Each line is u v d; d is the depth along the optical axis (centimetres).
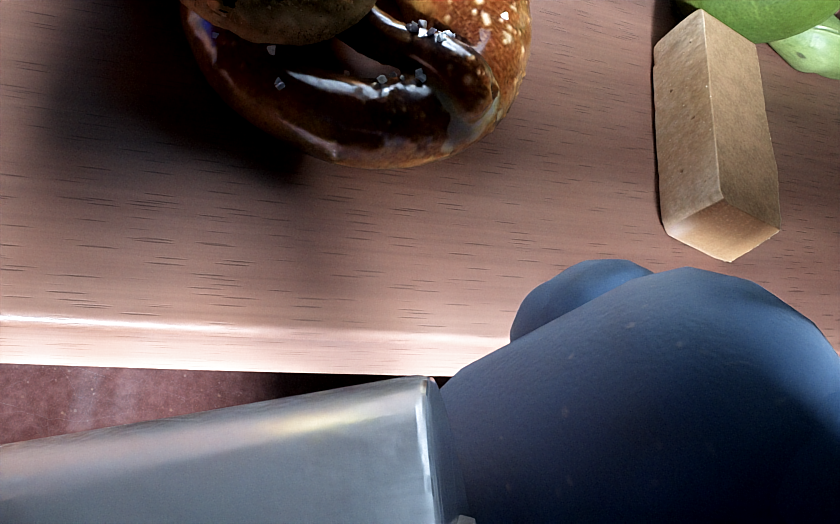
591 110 26.1
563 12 27.7
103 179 17.9
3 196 16.7
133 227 17.7
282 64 19.1
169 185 18.5
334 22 19.1
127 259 17.4
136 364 19.1
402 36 20.7
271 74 19.0
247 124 20.2
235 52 19.0
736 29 28.4
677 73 26.8
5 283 16.0
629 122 26.7
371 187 21.0
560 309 8.4
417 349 20.3
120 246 17.4
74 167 17.7
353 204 20.6
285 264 19.0
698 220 23.8
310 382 131.6
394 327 19.6
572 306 8.3
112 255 17.2
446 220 21.6
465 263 21.3
